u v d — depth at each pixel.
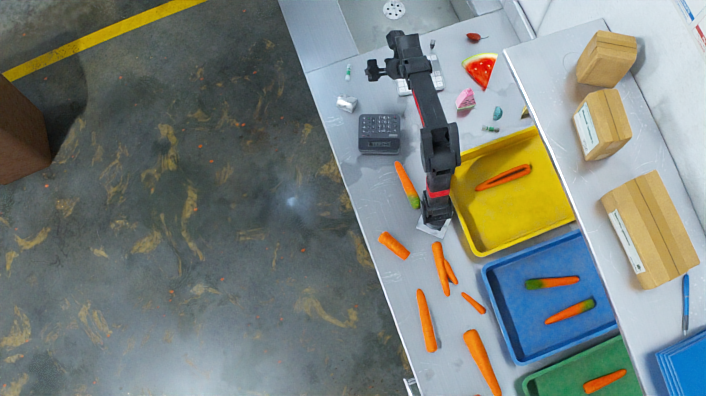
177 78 2.929
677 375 1.124
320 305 2.651
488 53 1.909
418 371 1.721
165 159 2.837
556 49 1.382
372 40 2.178
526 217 1.802
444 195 1.602
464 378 1.710
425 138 1.401
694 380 1.114
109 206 2.799
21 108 2.647
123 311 2.683
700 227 1.270
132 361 2.630
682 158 1.278
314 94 1.926
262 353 2.615
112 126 2.891
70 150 2.875
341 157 1.875
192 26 2.991
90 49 2.997
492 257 1.784
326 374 2.583
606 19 1.394
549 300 1.743
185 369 2.613
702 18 1.033
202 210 2.772
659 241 1.195
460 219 1.754
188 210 2.775
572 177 1.311
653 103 1.324
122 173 2.833
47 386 2.618
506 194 1.821
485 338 1.733
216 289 2.687
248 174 2.800
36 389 2.617
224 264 2.711
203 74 2.926
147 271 2.720
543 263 1.768
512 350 1.663
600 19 1.395
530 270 1.766
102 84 2.946
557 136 1.334
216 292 2.684
